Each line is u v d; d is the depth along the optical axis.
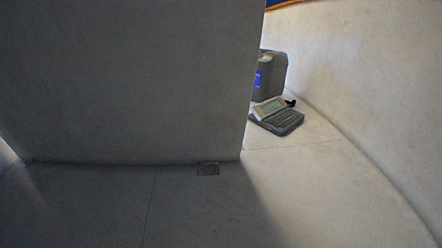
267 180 0.510
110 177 0.481
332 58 0.785
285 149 0.651
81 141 0.428
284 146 0.669
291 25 1.161
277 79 1.020
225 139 0.496
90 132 0.408
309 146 0.666
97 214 0.352
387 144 0.474
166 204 0.421
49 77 0.263
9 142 0.365
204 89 0.369
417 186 0.305
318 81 0.951
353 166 0.540
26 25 0.159
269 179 0.514
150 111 0.390
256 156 0.614
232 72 0.347
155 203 0.420
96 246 0.271
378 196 0.393
